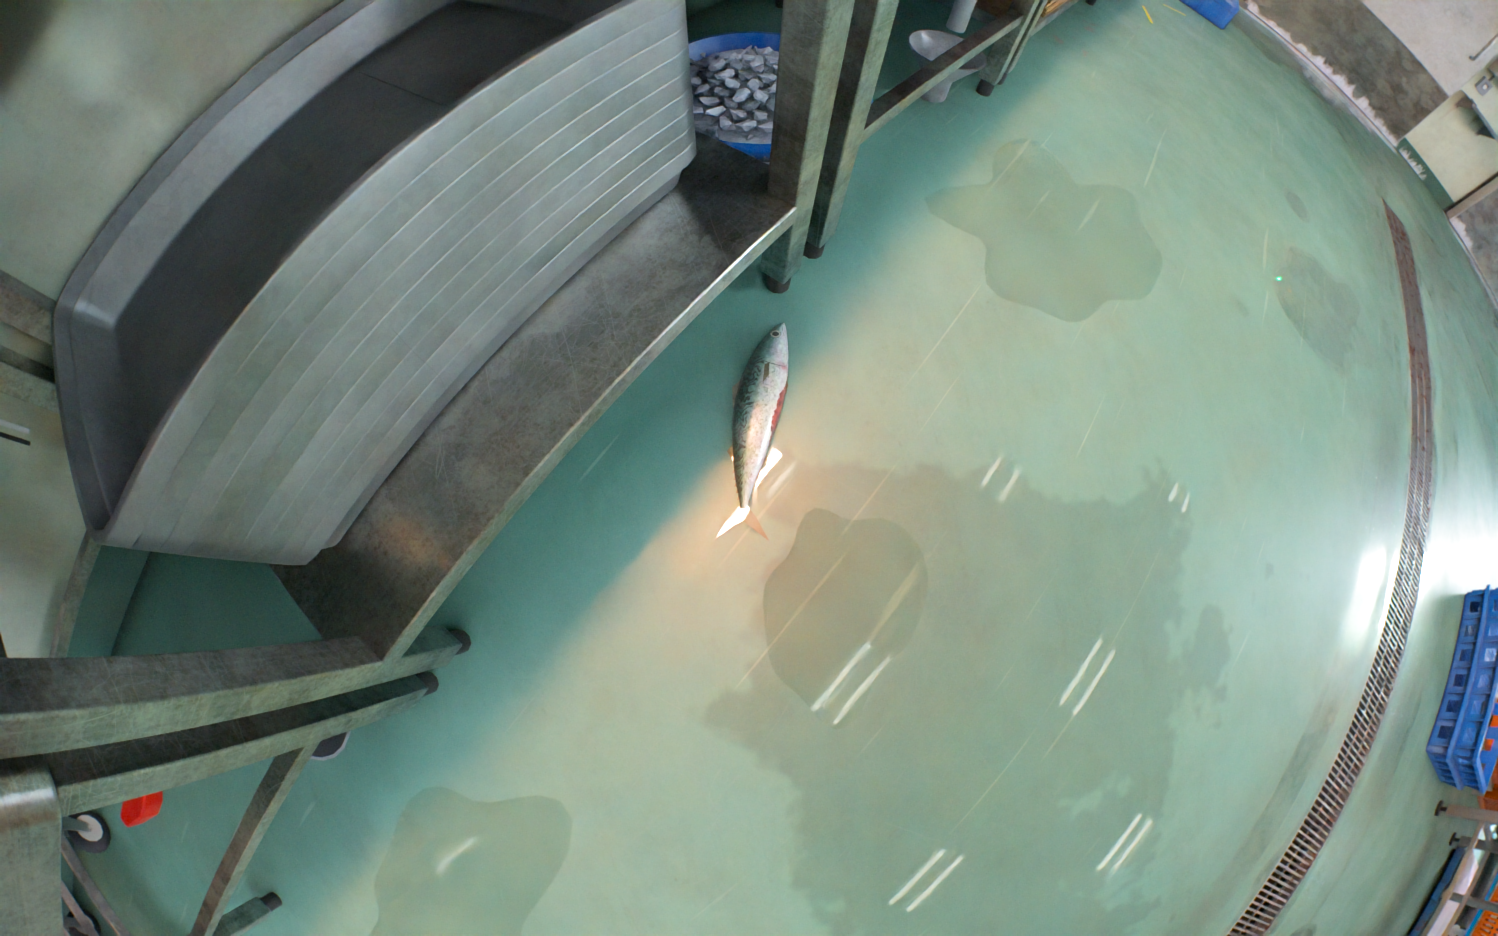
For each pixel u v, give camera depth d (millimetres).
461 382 425
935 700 571
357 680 351
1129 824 518
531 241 353
